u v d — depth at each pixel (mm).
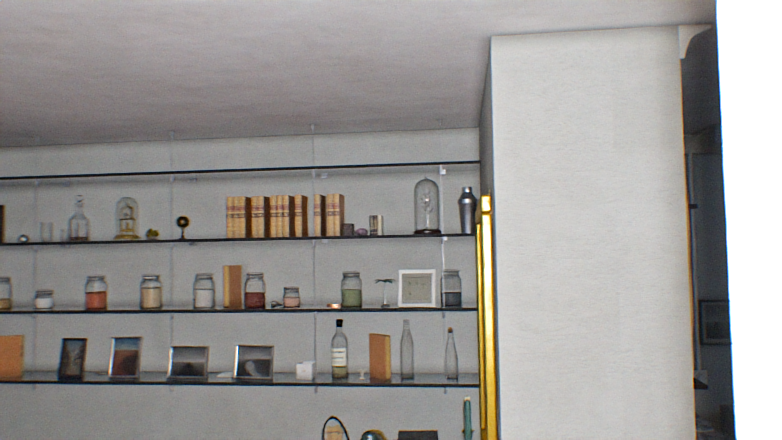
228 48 1781
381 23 1607
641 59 1666
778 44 184
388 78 2119
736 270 216
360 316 3034
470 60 1934
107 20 1553
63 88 2171
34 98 2301
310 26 1619
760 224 198
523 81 1702
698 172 3352
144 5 1464
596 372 1642
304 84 2175
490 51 1754
